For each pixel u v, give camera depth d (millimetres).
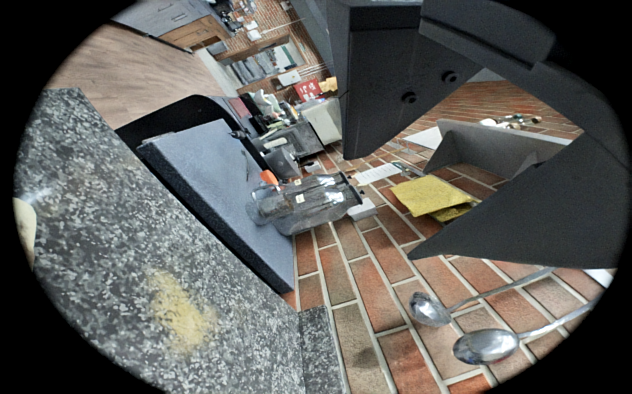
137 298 216
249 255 541
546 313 365
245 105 1982
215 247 391
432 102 106
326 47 6699
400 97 99
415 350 396
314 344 438
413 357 385
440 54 85
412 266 585
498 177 787
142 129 990
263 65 11819
